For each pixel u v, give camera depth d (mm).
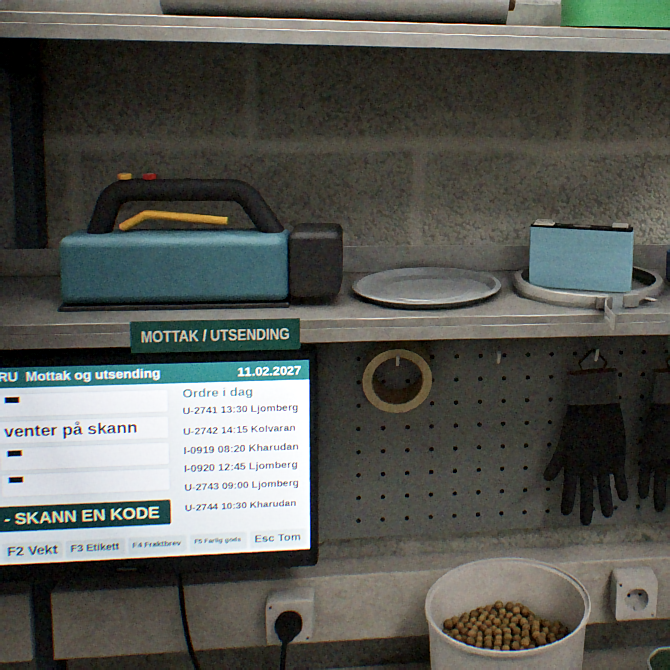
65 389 1328
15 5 1328
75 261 1196
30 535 1346
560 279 1377
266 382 1369
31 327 1145
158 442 1357
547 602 1489
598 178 1537
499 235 1525
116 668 1521
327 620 1501
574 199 1536
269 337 1190
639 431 1582
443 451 1534
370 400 1447
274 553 1404
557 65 1503
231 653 1547
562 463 1509
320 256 1242
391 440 1519
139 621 1456
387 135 1477
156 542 1375
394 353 1436
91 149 1413
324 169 1469
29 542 1347
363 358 1495
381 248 1450
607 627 1643
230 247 1223
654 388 1511
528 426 1551
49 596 1445
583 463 1505
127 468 1355
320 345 1481
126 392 1341
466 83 1485
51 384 1324
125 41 1401
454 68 1479
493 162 1508
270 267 1234
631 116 1533
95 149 1414
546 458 1563
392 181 1487
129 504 1362
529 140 1512
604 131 1529
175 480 1368
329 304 1266
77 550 1359
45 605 1445
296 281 1241
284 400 1377
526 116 1506
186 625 1443
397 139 1480
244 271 1229
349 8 1202
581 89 1514
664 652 1467
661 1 1220
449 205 1506
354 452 1512
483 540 1588
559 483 1572
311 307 1249
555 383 1548
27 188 1364
